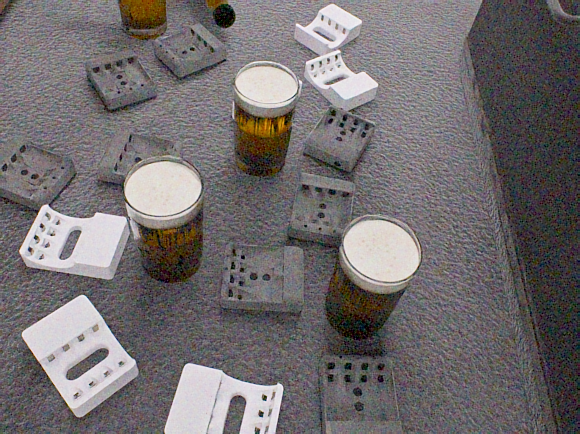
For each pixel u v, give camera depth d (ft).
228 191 2.114
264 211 2.073
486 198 2.221
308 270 1.934
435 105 2.561
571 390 1.469
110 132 2.236
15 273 1.806
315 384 1.686
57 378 1.587
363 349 1.773
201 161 2.193
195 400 1.541
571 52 1.668
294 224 1.942
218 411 1.560
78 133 2.214
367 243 1.566
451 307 1.904
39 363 1.635
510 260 1.919
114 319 1.745
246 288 1.803
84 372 1.633
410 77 2.670
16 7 2.675
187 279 1.861
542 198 1.742
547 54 1.819
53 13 2.677
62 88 2.363
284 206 2.098
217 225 2.010
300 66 2.631
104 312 1.756
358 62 2.699
